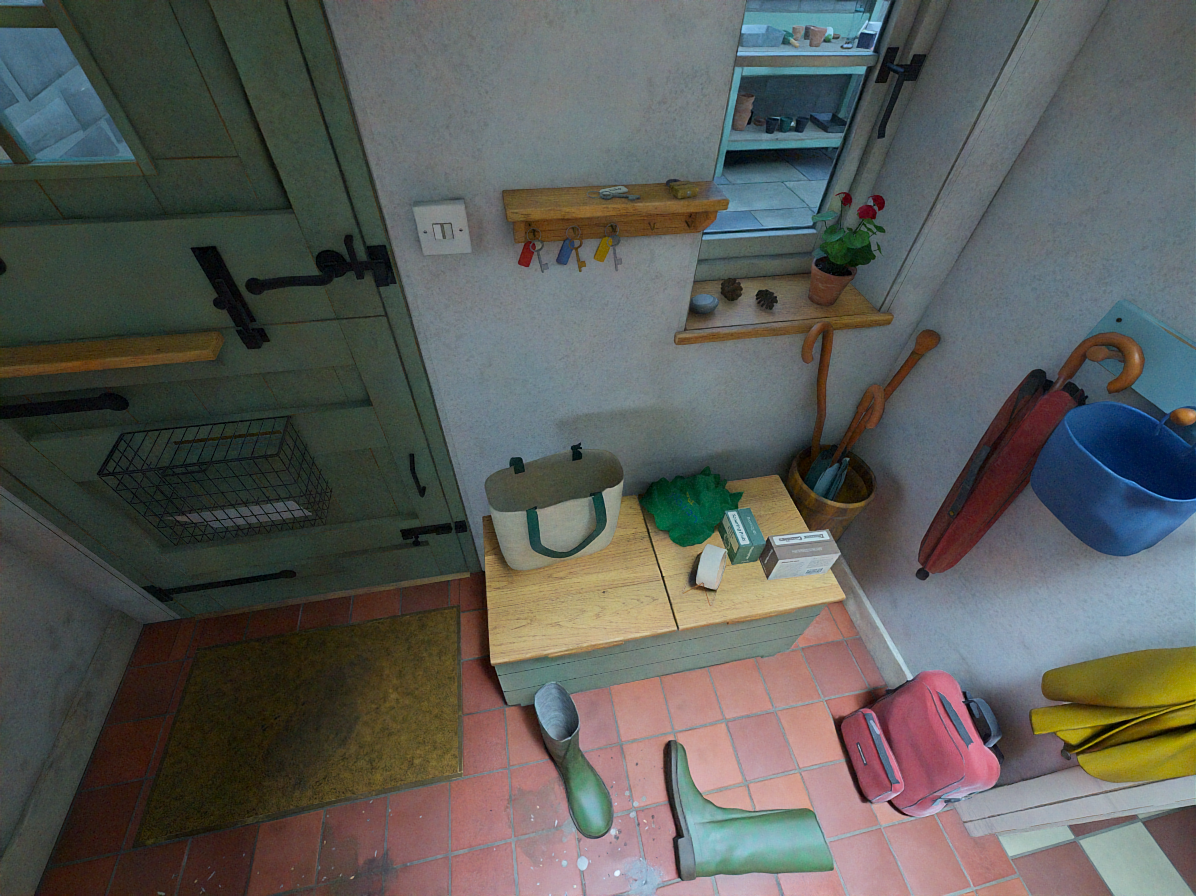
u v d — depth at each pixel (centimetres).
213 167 78.8
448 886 122.8
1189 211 77.3
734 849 123.2
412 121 77.6
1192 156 76.3
